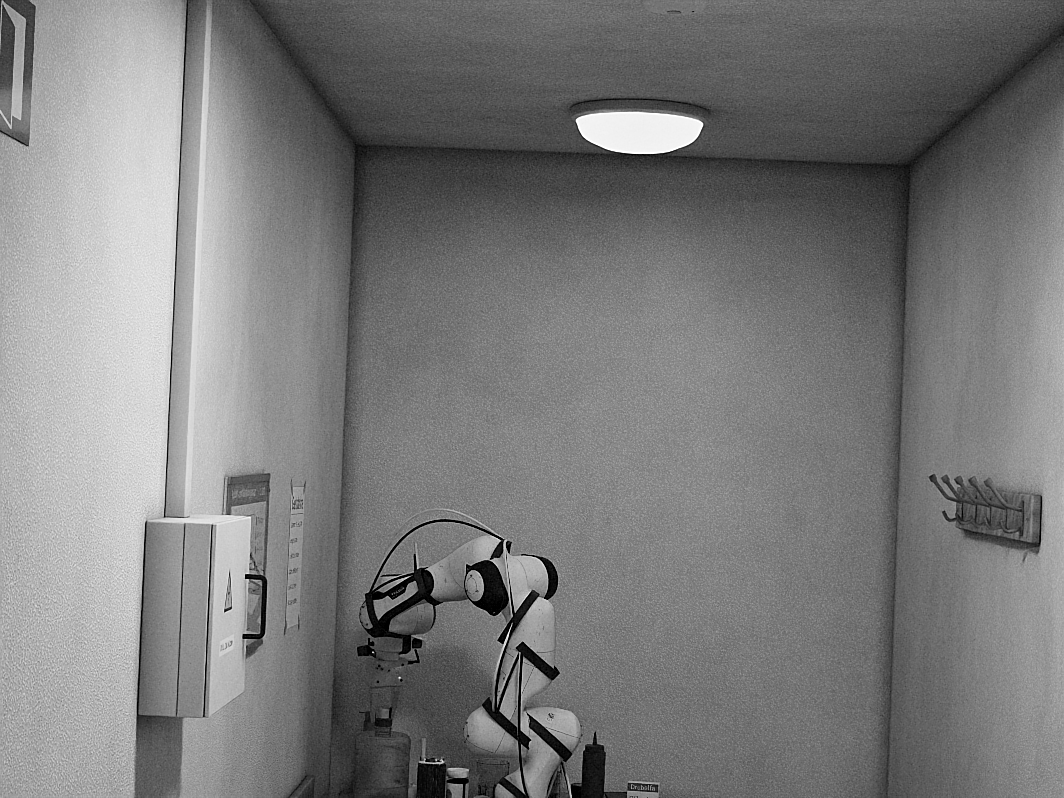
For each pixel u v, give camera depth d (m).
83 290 2.468
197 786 3.359
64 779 2.468
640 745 5.214
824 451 5.221
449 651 5.230
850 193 5.235
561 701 5.221
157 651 2.867
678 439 5.230
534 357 5.243
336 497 5.135
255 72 3.656
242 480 3.619
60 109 2.328
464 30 3.746
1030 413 3.704
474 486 5.238
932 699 4.591
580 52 3.910
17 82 2.141
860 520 5.215
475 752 4.445
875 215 5.232
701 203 5.243
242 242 3.590
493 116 4.712
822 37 3.680
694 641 5.217
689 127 4.469
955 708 4.313
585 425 5.236
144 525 2.869
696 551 5.222
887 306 5.226
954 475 4.431
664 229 5.243
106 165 2.560
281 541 4.208
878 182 5.234
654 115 4.414
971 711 4.139
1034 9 3.384
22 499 2.233
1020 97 3.897
